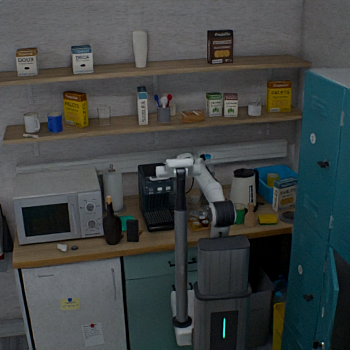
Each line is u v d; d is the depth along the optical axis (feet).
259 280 10.726
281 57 9.750
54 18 8.796
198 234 8.866
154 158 10.011
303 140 6.651
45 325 8.710
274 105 9.756
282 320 8.988
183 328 7.266
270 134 10.596
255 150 10.461
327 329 5.620
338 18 8.536
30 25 8.741
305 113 6.515
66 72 8.677
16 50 8.837
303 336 7.152
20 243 8.472
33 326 8.662
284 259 11.341
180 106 9.926
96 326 8.955
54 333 8.812
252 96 10.198
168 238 8.753
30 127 8.793
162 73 8.735
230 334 6.880
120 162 9.878
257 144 10.429
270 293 9.867
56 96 9.301
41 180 8.912
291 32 9.899
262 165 10.815
